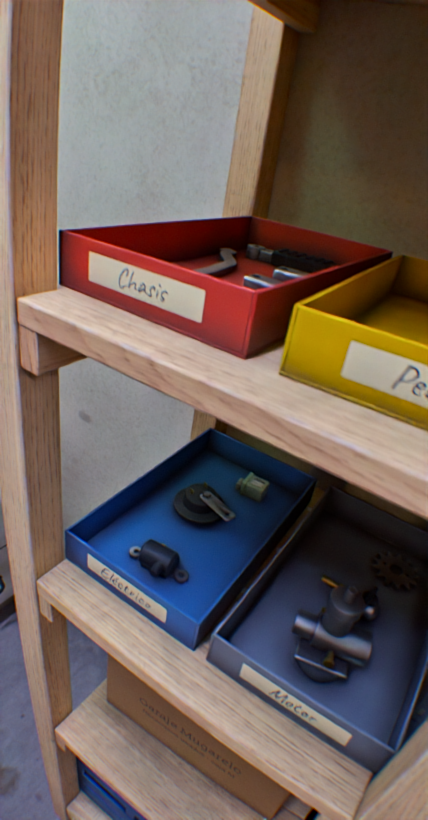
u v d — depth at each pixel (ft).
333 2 1.586
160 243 1.532
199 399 0.914
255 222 1.915
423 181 1.652
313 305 0.953
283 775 1.213
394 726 1.337
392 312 1.447
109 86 2.275
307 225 1.964
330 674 1.412
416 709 2.341
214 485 2.256
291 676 1.468
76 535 1.770
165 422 2.876
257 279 1.361
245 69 1.724
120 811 2.668
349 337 0.846
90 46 2.252
